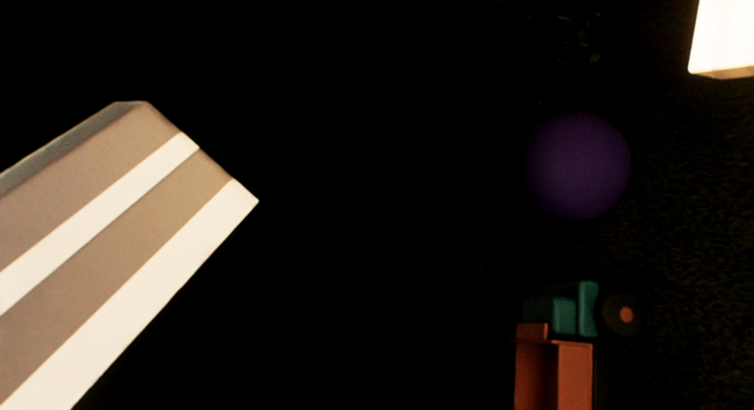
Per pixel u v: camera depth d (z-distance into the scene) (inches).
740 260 42.46
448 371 77.56
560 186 49.98
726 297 43.10
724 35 23.01
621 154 50.05
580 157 49.24
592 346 50.58
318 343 136.64
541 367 53.77
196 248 2.15
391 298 100.71
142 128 2.29
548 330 49.70
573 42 63.21
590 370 48.59
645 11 54.27
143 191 2.15
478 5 83.81
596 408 49.58
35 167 1.99
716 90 46.15
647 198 51.19
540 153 50.71
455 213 82.89
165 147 2.31
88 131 2.18
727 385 42.15
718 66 23.12
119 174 2.13
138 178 2.17
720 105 45.64
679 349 46.23
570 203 50.44
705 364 43.97
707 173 45.93
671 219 48.54
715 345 43.42
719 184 44.83
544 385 53.53
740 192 43.14
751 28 21.97
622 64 56.15
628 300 49.31
